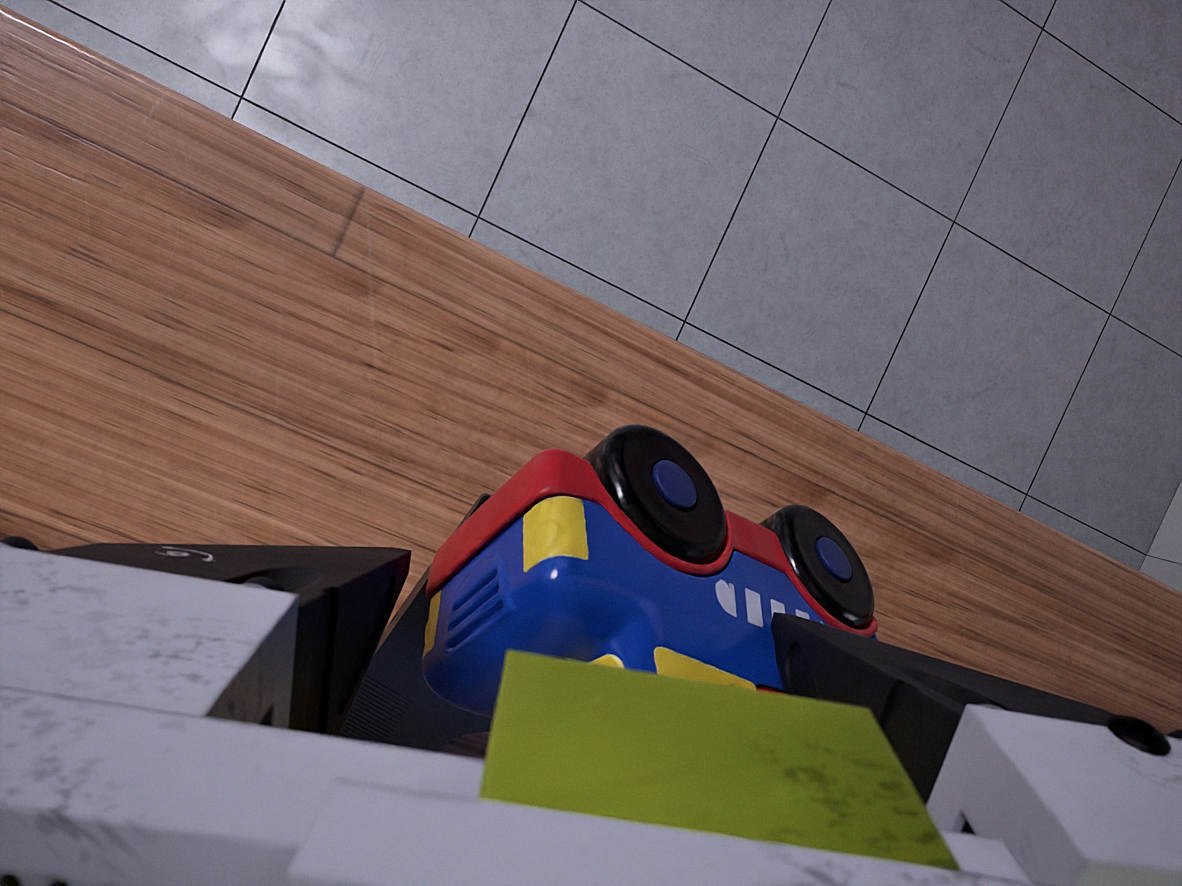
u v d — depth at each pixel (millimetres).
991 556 404
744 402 368
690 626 128
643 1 1220
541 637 119
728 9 1248
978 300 1390
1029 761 71
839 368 1350
